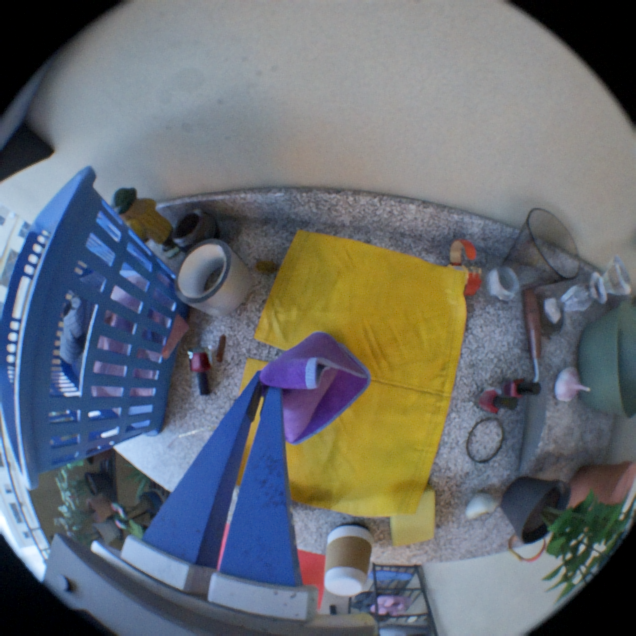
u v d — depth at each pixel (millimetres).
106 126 152
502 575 225
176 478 296
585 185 99
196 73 117
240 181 304
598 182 78
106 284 182
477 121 125
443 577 478
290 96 156
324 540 241
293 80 136
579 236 169
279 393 108
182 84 127
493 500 185
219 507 59
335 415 283
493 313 281
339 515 251
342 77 127
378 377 289
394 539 201
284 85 143
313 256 344
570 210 146
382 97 140
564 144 80
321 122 187
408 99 134
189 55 91
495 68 59
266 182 302
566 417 210
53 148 135
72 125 114
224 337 337
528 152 122
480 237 272
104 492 690
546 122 76
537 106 67
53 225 236
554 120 66
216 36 75
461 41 51
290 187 307
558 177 121
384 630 286
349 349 303
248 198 321
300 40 89
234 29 71
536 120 82
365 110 161
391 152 207
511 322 272
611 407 126
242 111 177
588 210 122
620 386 146
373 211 299
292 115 182
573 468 174
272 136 215
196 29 60
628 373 132
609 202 83
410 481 241
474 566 374
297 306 329
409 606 467
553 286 266
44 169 172
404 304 305
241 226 386
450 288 294
